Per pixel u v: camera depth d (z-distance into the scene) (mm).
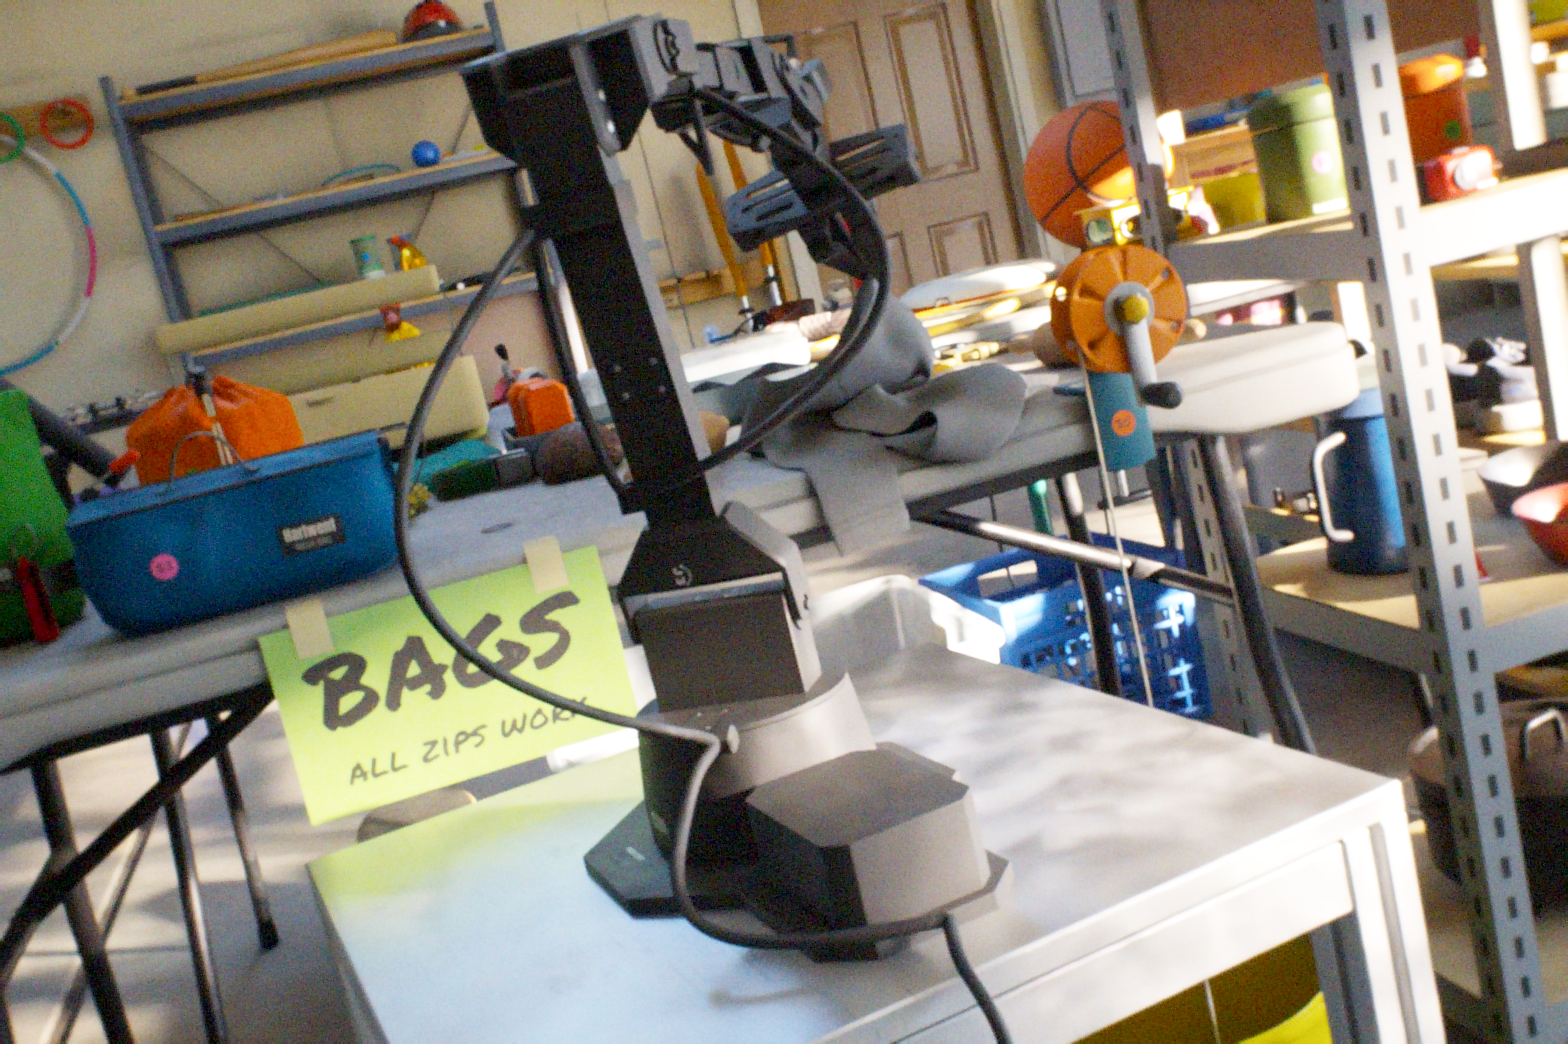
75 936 1532
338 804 1106
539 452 1463
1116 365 1168
